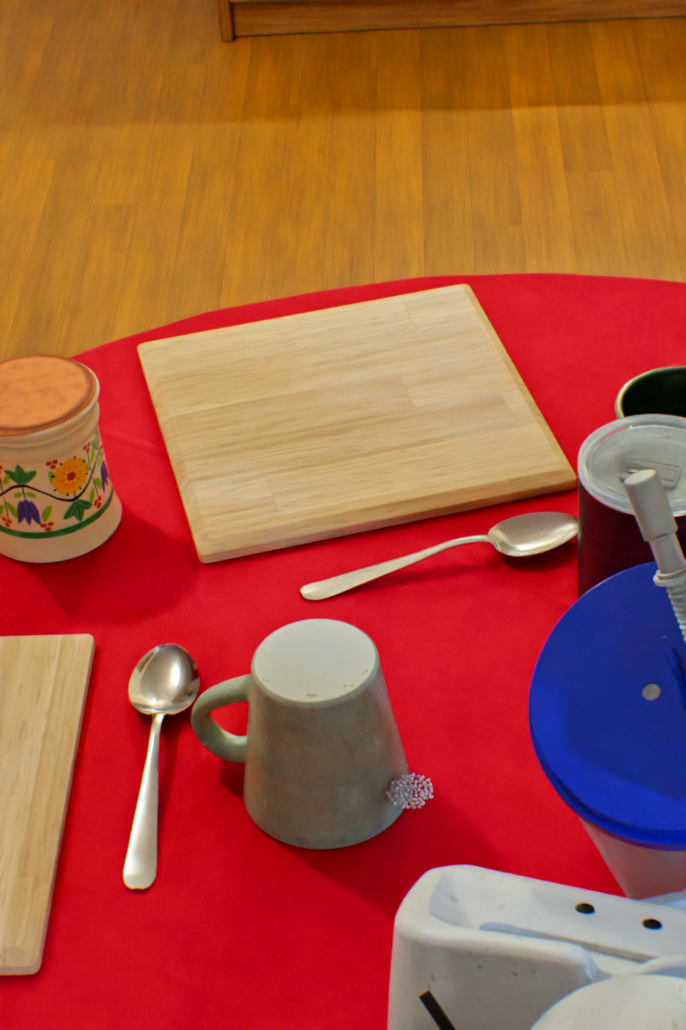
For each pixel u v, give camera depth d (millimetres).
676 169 3130
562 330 1452
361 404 1374
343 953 1025
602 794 636
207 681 1188
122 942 1039
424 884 616
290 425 1360
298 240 3032
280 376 1406
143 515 1314
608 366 1414
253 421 1366
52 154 3290
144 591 1255
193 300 2919
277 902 1053
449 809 1097
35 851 1074
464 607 1225
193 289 2942
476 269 2938
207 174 3207
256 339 1444
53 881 1069
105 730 1161
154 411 1405
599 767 640
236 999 1006
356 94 3390
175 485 1337
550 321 1462
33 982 1022
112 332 2866
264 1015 997
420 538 1279
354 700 1037
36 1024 1001
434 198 3105
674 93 3325
